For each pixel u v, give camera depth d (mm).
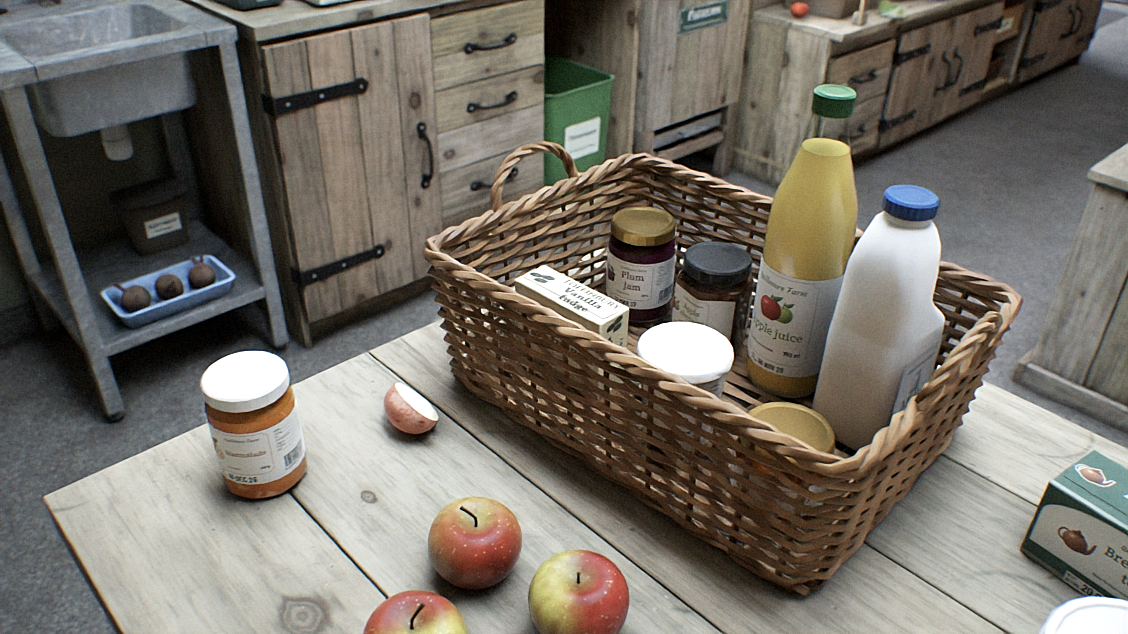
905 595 659
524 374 763
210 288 2268
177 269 2348
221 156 2457
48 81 1838
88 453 2124
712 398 617
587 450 758
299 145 2184
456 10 2374
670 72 3054
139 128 2519
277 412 697
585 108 2910
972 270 2940
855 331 721
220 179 2529
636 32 2884
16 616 1722
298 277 2354
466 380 849
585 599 586
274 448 707
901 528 716
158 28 2151
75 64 1808
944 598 657
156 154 2584
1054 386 2340
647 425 673
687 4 2967
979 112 4229
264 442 699
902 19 3250
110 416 2218
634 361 651
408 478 757
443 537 635
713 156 3640
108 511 717
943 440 766
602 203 960
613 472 743
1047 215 3301
